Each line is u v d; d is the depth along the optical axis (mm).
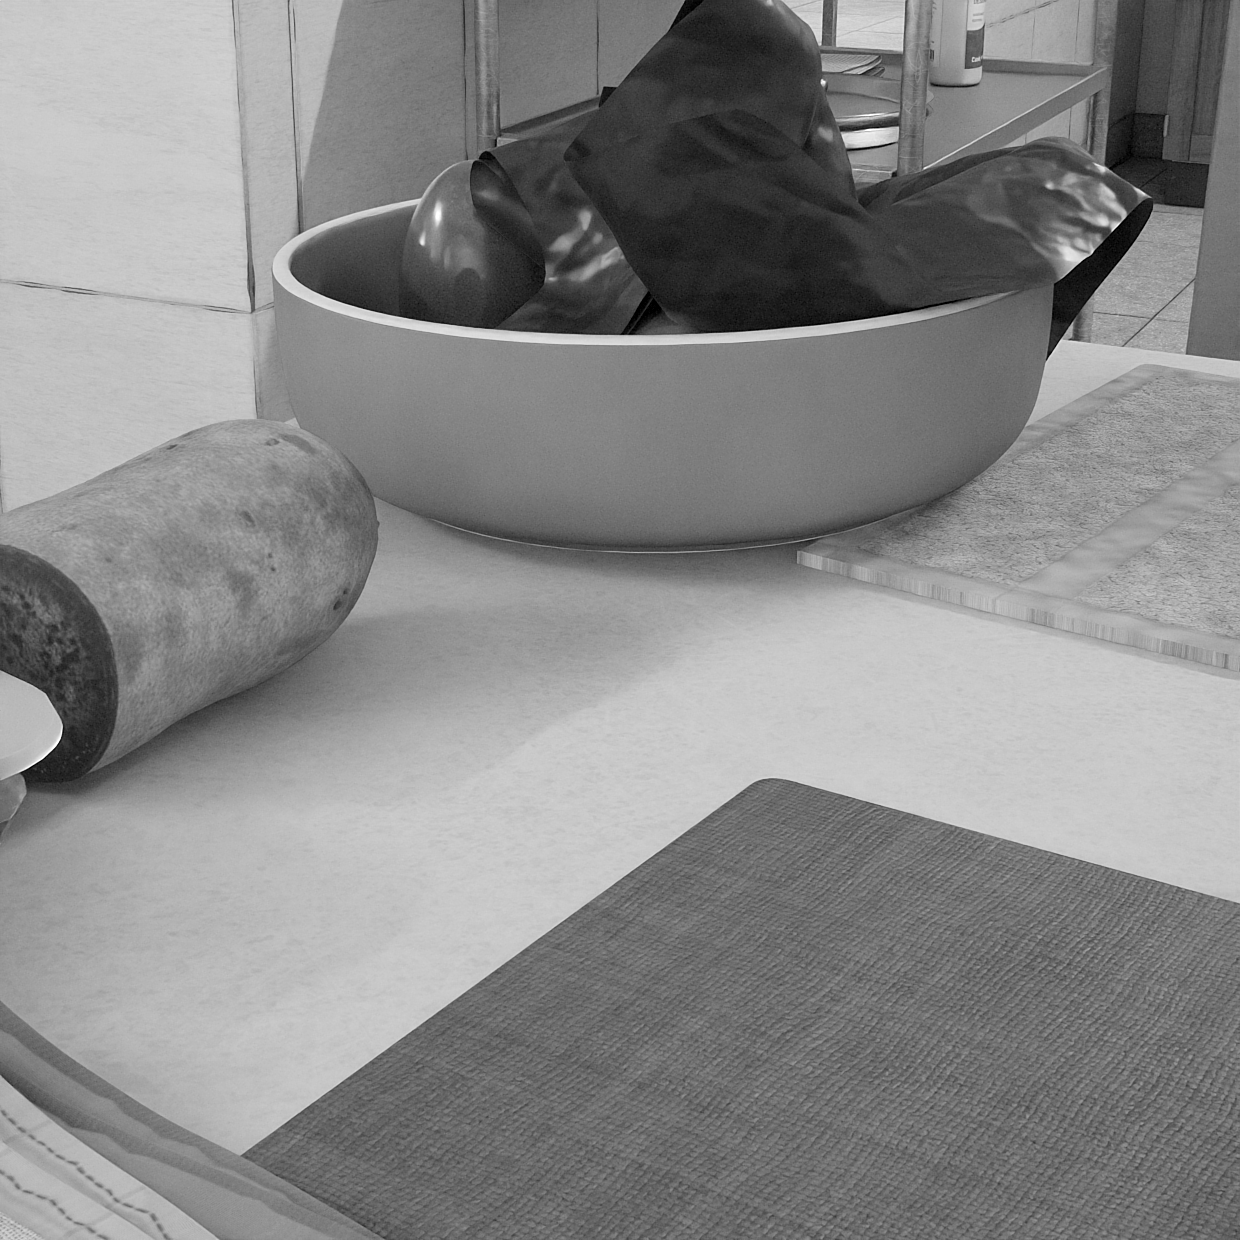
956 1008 431
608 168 623
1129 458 738
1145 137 5359
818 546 660
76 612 497
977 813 511
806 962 447
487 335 613
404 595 634
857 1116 398
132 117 2204
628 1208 373
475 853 492
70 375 2343
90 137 2233
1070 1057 416
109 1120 392
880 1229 369
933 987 438
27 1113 386
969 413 647
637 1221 370
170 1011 432
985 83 2807
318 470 559
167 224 2228
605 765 533
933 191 680
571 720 556
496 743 544
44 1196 363
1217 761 536
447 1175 382
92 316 2306
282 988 440
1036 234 663
